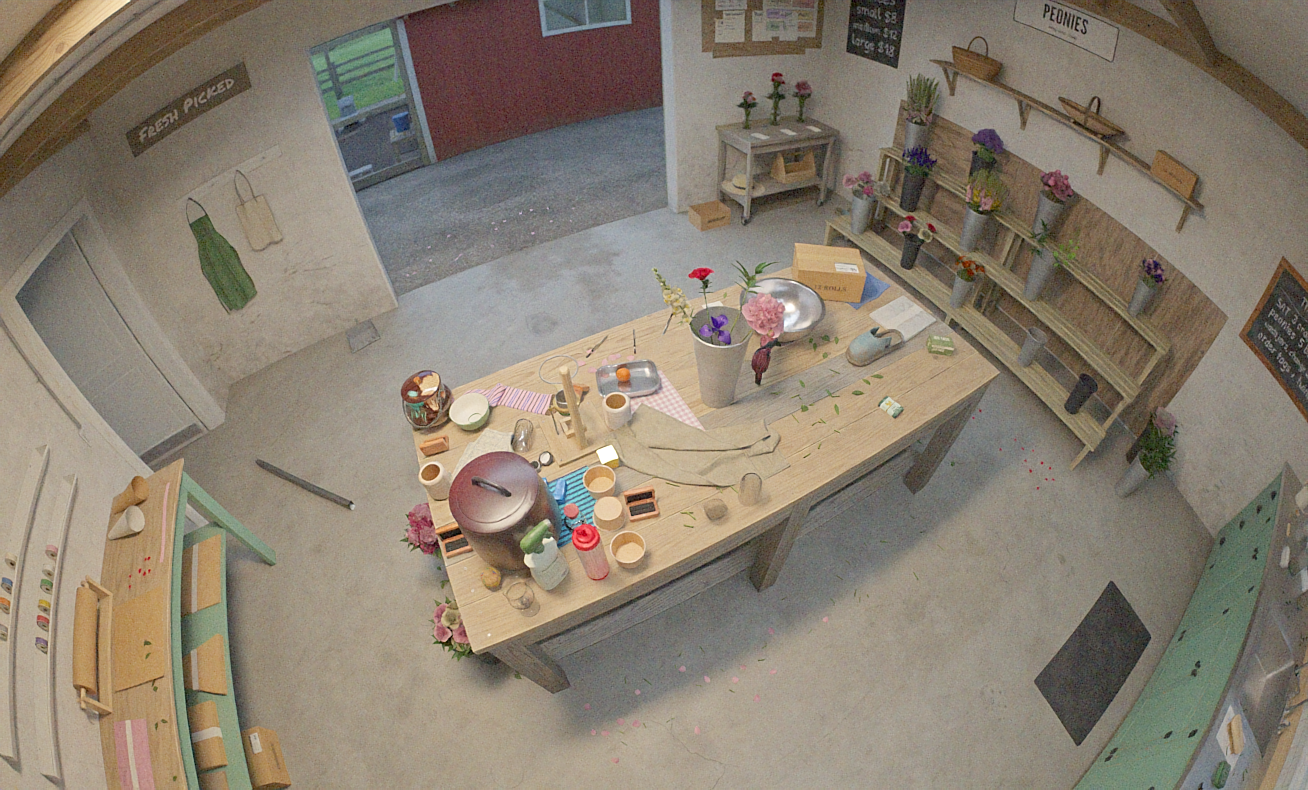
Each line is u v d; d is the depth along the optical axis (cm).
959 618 199.6
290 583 221.7
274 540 238.8
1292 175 78.8
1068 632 182.7
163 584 126.6
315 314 339.3
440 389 166.5
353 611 214.1
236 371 326.6
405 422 294.7
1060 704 158.9
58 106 72.0
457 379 316.8
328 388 318.7
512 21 497.5
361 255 330.1
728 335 136.1
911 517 238.0
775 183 423.8
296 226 286.8
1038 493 238.1
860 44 346.1
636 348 196.4
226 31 168.4
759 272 146.4
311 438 289.0
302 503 256.0
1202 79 112.1
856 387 178.7
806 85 368.3
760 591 217.5
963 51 242.9
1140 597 183.2
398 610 215.9
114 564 128.4
